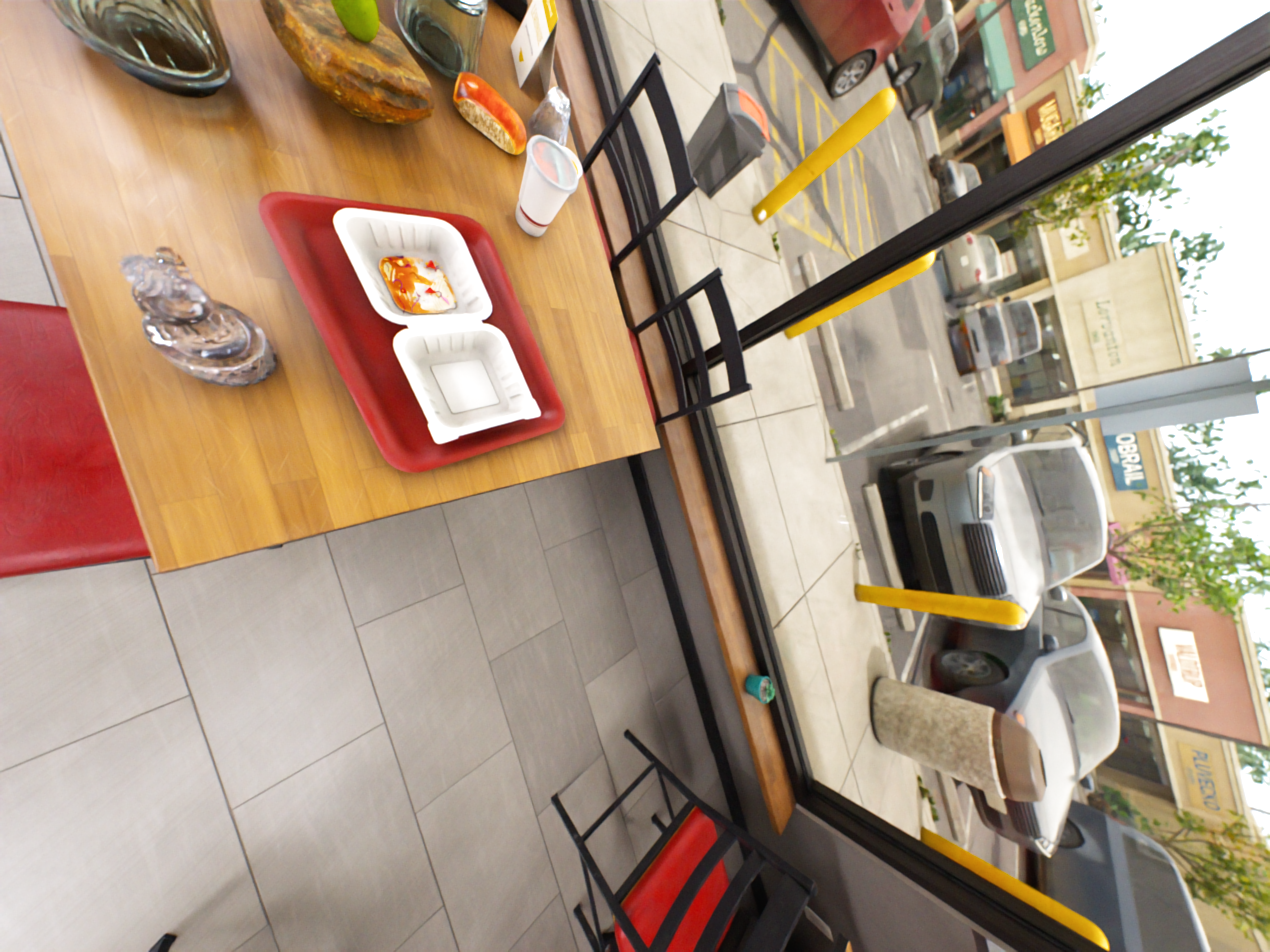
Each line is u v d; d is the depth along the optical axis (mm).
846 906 1279
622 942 841
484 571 1180
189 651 768
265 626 845
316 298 421
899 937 1131
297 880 815
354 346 451
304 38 394
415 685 1013
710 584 1246
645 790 1444
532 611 1262
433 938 952
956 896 979
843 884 1264
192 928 717
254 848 783
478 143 616
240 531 366
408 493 467
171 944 691
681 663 1678
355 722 920
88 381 478
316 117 467
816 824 1295
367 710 938
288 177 438
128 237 349
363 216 445
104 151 348
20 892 614
